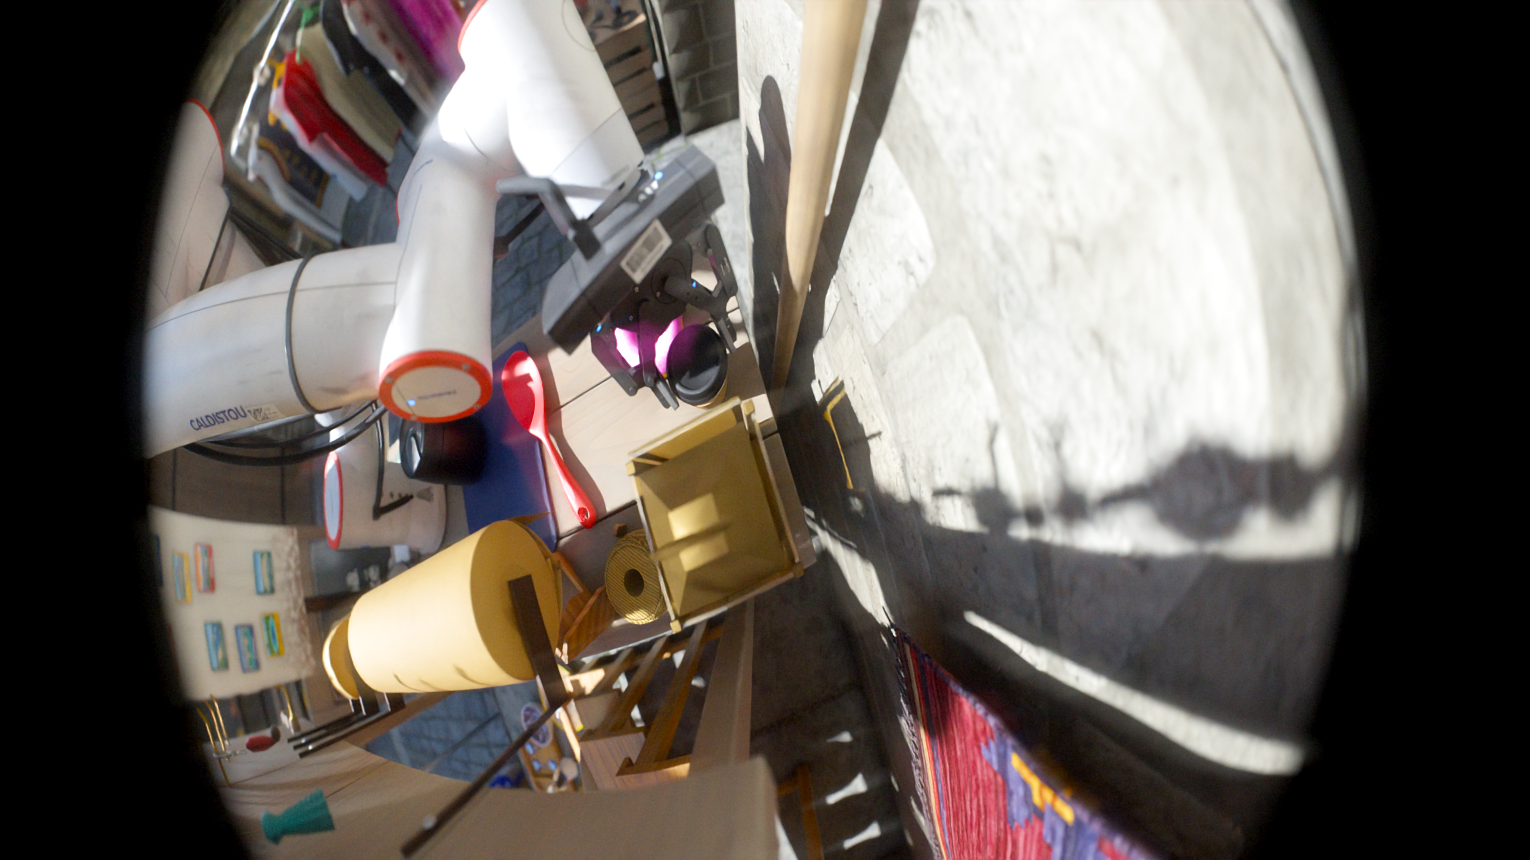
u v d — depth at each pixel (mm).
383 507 255
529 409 402
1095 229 54
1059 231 68
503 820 61
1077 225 60
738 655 245
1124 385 55
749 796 71
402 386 104
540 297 160
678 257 251
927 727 187
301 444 985
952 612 205
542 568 214
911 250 160
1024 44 52
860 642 650
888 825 682
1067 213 62
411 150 1185
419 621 125
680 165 166
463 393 143
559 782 602
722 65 1128
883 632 429
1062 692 88
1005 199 87
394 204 1501
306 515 952
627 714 475
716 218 1306
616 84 1136
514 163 156
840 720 767
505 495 392
